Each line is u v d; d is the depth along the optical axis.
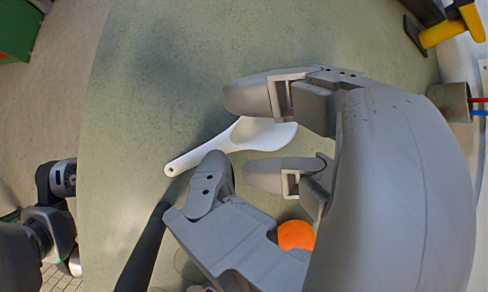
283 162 0.125
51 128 1.020
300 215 0.211
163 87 0.186
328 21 0.184
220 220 0.065
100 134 0.187
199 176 0.089
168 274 0.211
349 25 0.185
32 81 0.964
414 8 0.162
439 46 0.182
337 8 0.181
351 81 0.058
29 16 0.750
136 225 0.202
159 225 0.141
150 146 0.192
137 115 0.188
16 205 1.061
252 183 0.141
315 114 0.073
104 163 0.191
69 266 0.402
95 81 0.180
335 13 0.182
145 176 0.196
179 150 0.194
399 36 0.189
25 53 0.871
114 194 0.196
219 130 0.194
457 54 0.135
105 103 0.184
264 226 0.058
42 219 0.328
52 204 0.379
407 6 0.172
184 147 0.194
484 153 0.106
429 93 0.195
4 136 0.991
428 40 0.161
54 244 0.338
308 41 0.186
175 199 0.200
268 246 0.052
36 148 1.026
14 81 0.945
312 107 0.073
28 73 0.951
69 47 0.959
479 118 0.113
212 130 0.194
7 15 0.562
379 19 0.184
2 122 0.975
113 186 0.195
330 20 0.183
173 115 0.190
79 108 1.020
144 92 0.185
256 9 0.179
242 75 0.188
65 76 0.984
